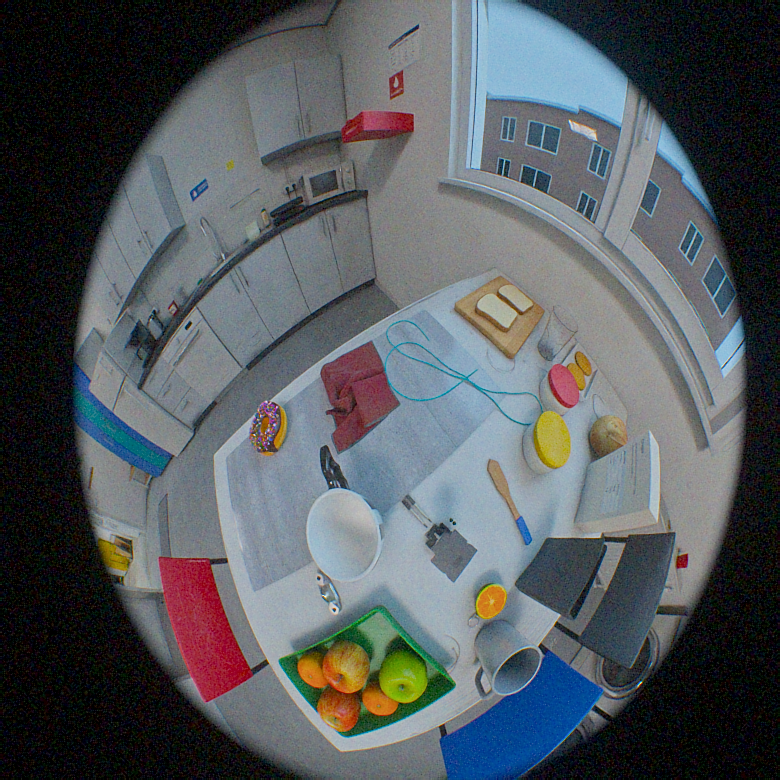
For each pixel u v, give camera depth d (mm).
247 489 259
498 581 198
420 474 289
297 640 133
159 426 560
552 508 241
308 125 517
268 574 187
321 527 183
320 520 183
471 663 124
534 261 480
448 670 122
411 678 92
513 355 387
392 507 268
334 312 1674
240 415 1164
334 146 902
